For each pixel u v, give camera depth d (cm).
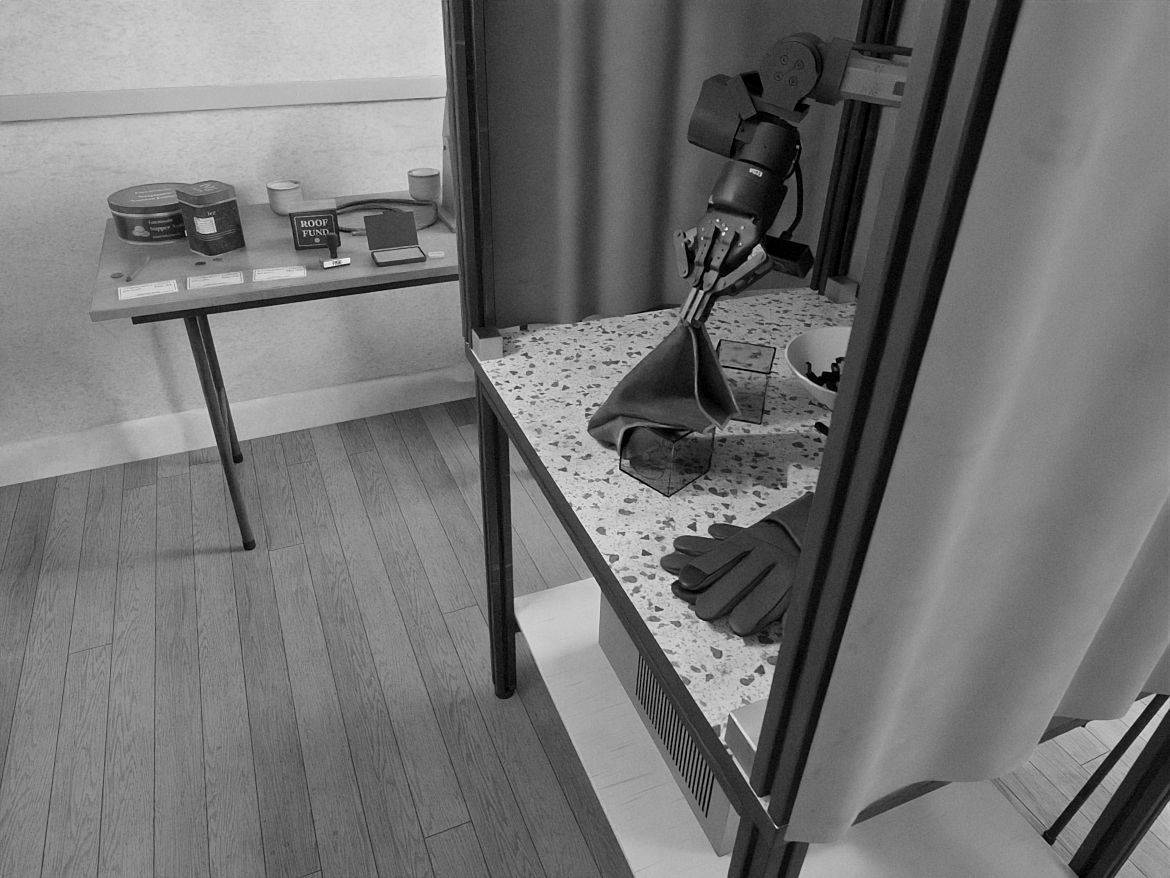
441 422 251.0
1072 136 31.0
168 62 185.8
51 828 136.6
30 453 216.1
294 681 164.7
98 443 222.3
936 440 38.2
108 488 217.9
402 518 210.4
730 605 73.4
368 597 185.7
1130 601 59.0
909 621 44.9
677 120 120.1
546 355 119.1
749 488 92.2
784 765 54.6
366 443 239.9
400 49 204.6
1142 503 47.7
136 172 194.5
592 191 120.2
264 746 151.5
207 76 190.4
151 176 196.2
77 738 151.7
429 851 135.3
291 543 200.9
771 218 84.9
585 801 143.9
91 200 193.5
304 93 199.1
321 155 209.7
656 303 135.3
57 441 217.5
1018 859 112.7
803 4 118.3
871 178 131.7
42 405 212.7
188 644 172.2
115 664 167.0
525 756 151.3
